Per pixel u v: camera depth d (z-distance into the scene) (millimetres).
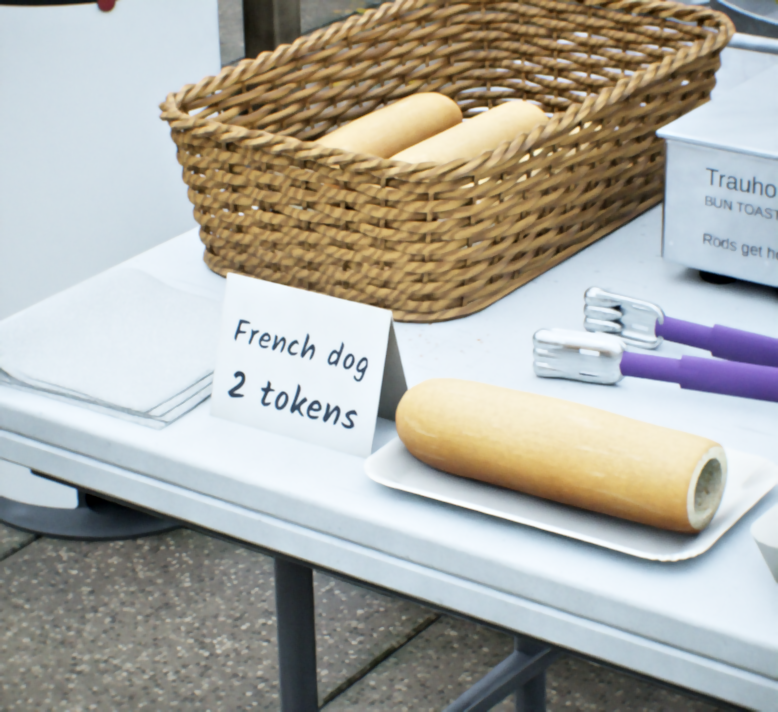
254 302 1298
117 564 2669
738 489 1225
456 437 1212
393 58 1699
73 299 1433
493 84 1771
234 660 2473
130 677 2446
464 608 1193
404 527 1198
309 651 1504
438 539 1187
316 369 1280
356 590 2604
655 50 1688
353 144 1583
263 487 1247
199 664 2467
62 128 2557
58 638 2521
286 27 3774
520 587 1164
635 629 1131
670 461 1149
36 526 2740
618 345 1335
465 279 1430
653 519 1160
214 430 1304
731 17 2631
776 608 1114
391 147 1606
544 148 1450
